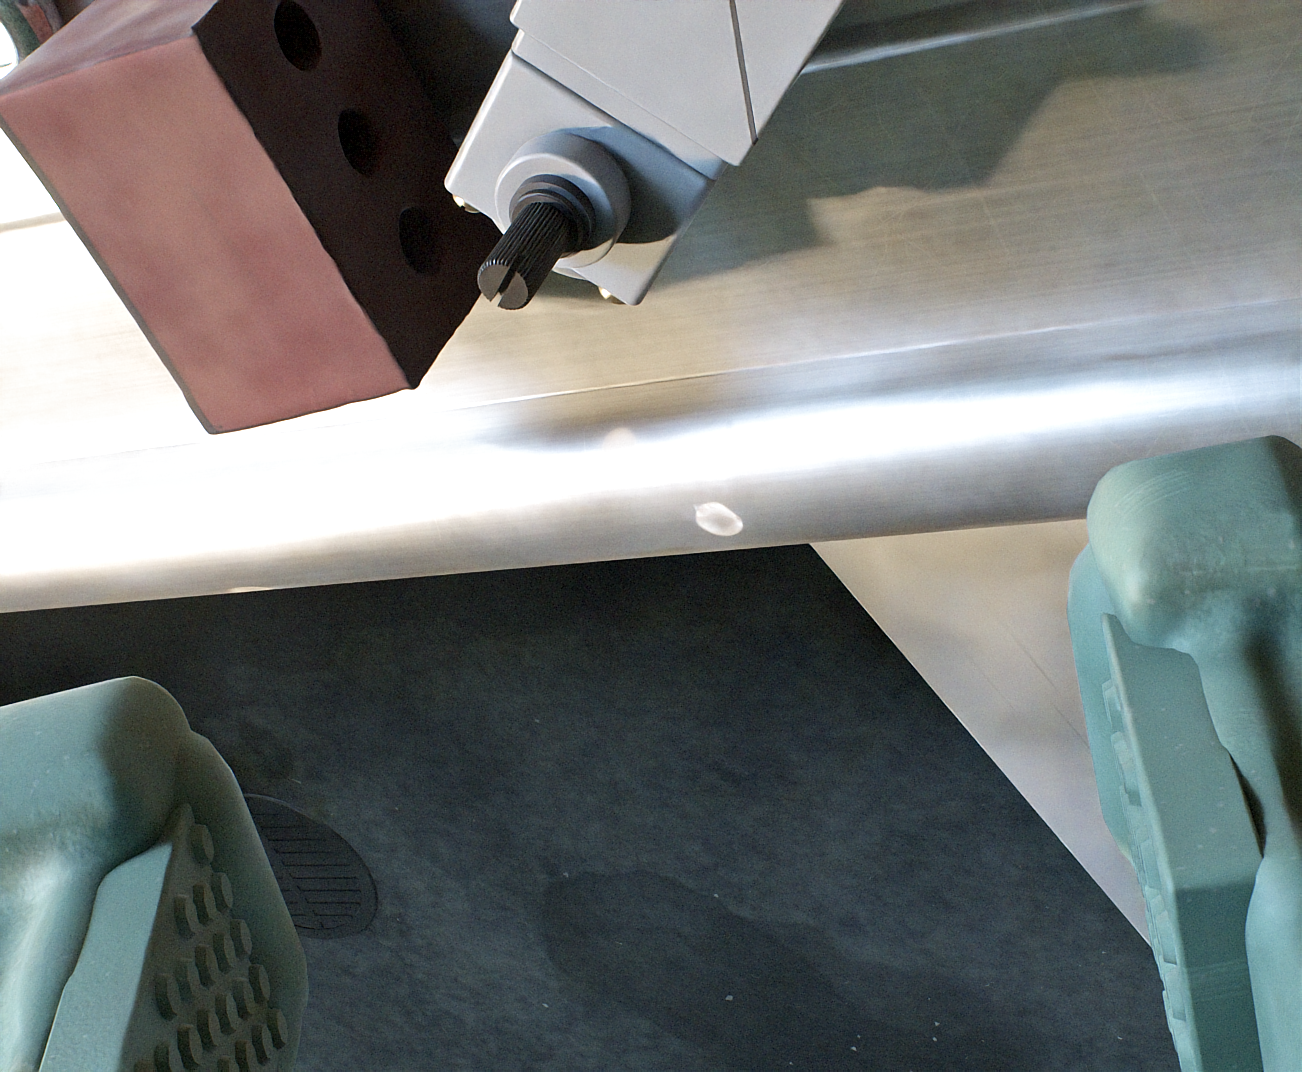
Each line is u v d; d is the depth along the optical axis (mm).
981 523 413
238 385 406
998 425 396
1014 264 395
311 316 388
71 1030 131
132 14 383
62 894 145
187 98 366
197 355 404
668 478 429
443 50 407
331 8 390
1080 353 392
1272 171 366
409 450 460
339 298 383
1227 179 370
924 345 413
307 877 2184
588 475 437
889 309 410
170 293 397
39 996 135
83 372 496
